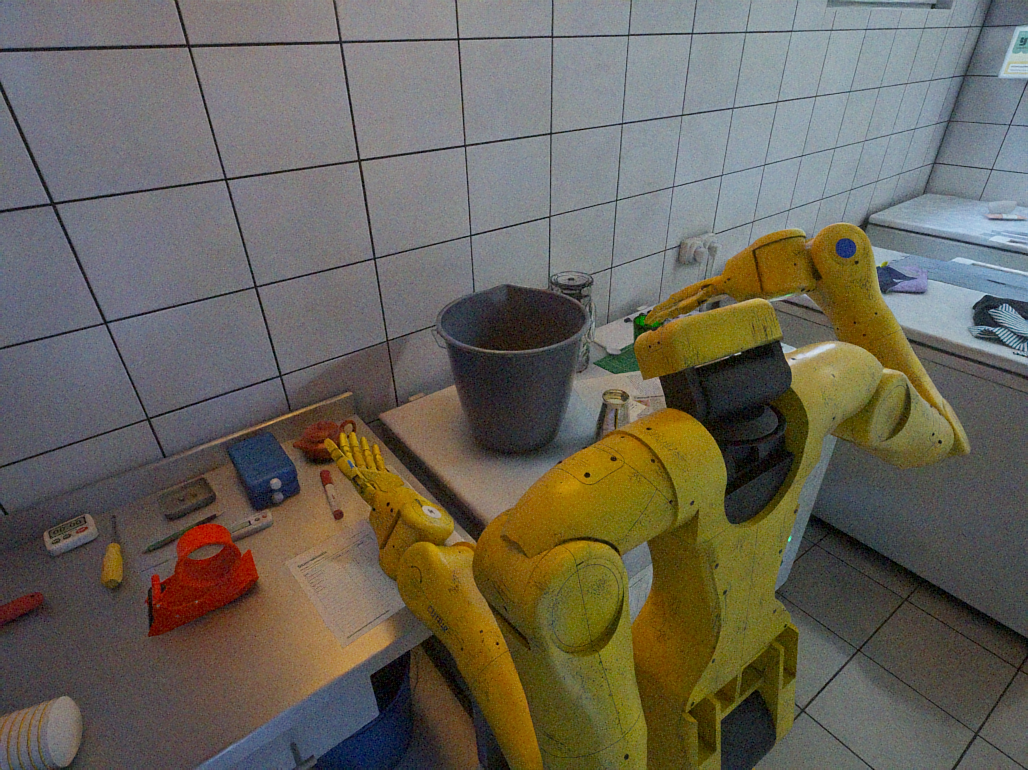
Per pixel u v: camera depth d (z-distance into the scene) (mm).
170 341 1017
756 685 694
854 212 2553
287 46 943
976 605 1706
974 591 1697
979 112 2688
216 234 993
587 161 1451
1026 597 1589
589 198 1509
